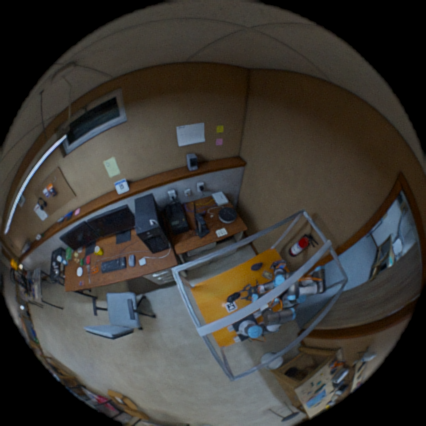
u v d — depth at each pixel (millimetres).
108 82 375
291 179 997
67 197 892
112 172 1091
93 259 1135
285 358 972
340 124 367
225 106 1029
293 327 1297
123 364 778
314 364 600
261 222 1672
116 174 1134
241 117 1182
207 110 1017
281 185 1141
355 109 185
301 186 917
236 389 686
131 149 1026
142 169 1254
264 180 1355
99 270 1073
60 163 605
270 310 563
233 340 743
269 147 1089
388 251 1180
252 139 1260
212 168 1429
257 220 1750
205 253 1706
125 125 812
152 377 753
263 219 1610
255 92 847
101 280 1013
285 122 779
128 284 1672
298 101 549
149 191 1346
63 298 1122
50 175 560
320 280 582
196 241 1350
